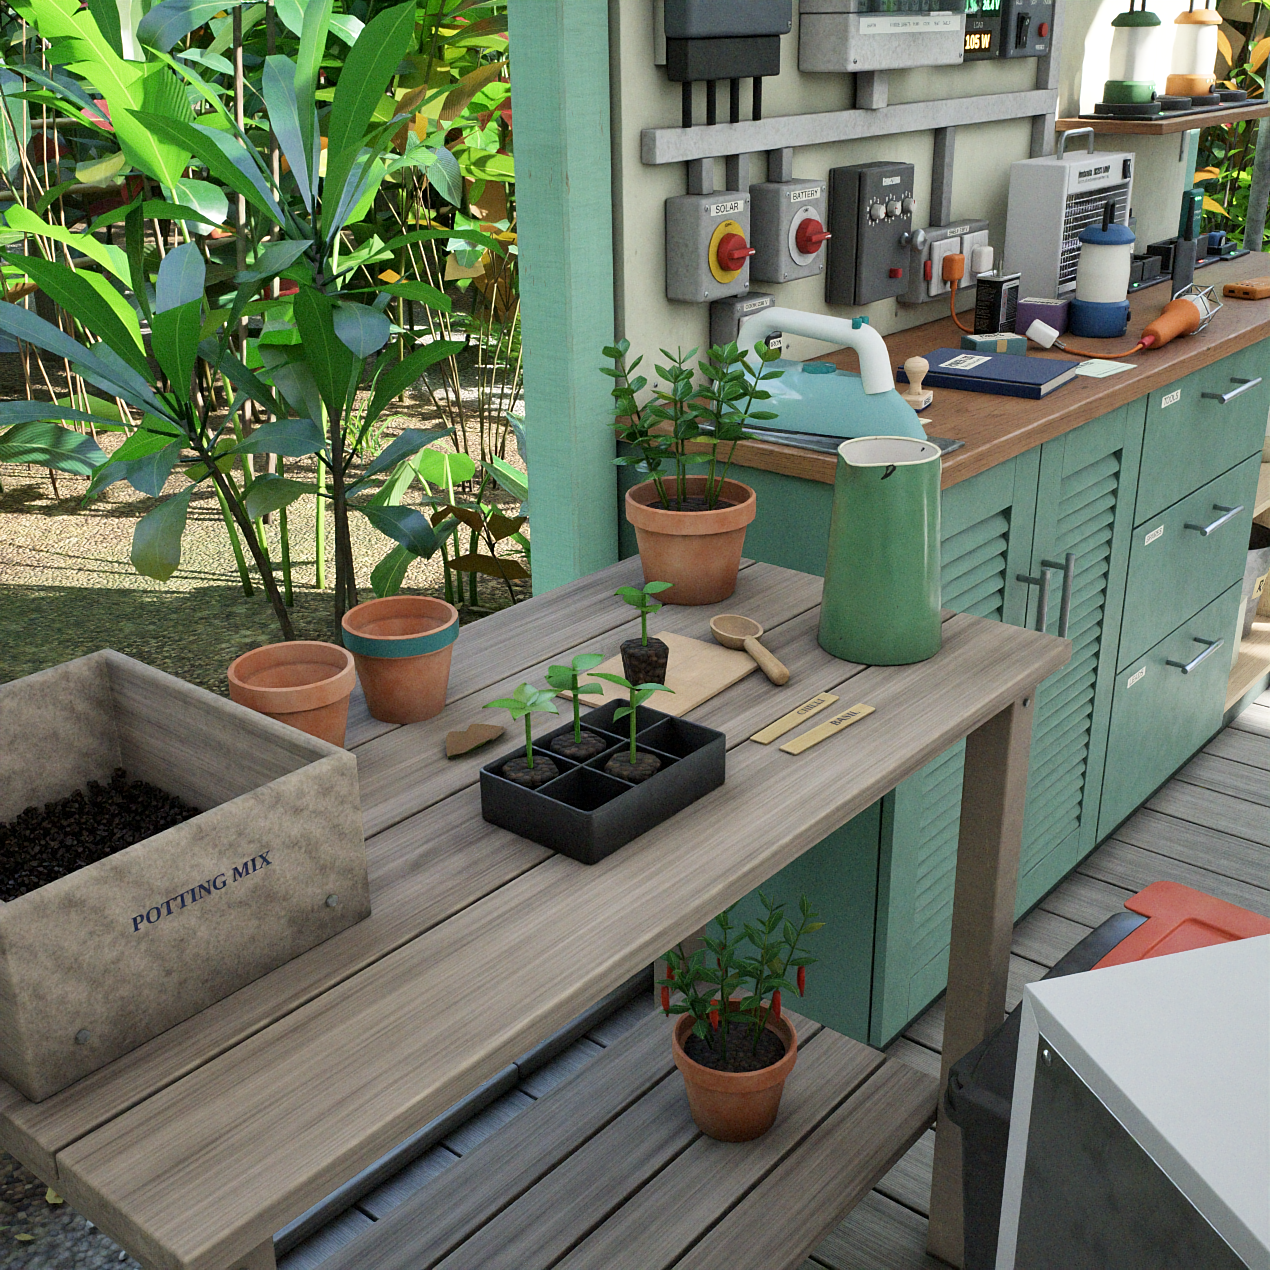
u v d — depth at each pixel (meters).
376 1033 0.942
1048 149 2.660
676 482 1.674
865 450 1.482
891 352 2.313
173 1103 0.884
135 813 1.163
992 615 1.993
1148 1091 0.798
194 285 3.398
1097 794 2.455
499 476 3.975
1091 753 2.388
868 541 1.421
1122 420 2.161
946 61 2.214
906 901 1.980
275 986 0.990
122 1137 0.858
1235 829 2.734
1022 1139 0.914
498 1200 1.604
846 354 2.305
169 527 3.175
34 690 1.139
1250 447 2.642
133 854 0.898
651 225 1.921
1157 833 2.725
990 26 2.386
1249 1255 0.710
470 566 3.766
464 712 1.375
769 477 1.852
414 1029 0.946
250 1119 0.871
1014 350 2.260
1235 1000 0.870
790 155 2.064
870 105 2.177
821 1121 1.720
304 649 1.300
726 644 1.483
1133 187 3.038
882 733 1.321
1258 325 2.476
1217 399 2.375
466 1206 1.597
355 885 1.046
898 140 2.322
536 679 1.441
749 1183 1.622
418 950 1.025
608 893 1.088
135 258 3.107
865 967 1.997
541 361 1.912
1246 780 2.905
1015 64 2.548
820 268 2.130
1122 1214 0.814
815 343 2.277
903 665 1.458
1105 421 2.114
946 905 2.104
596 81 1.797
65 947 0.874
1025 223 2.519
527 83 1.788
